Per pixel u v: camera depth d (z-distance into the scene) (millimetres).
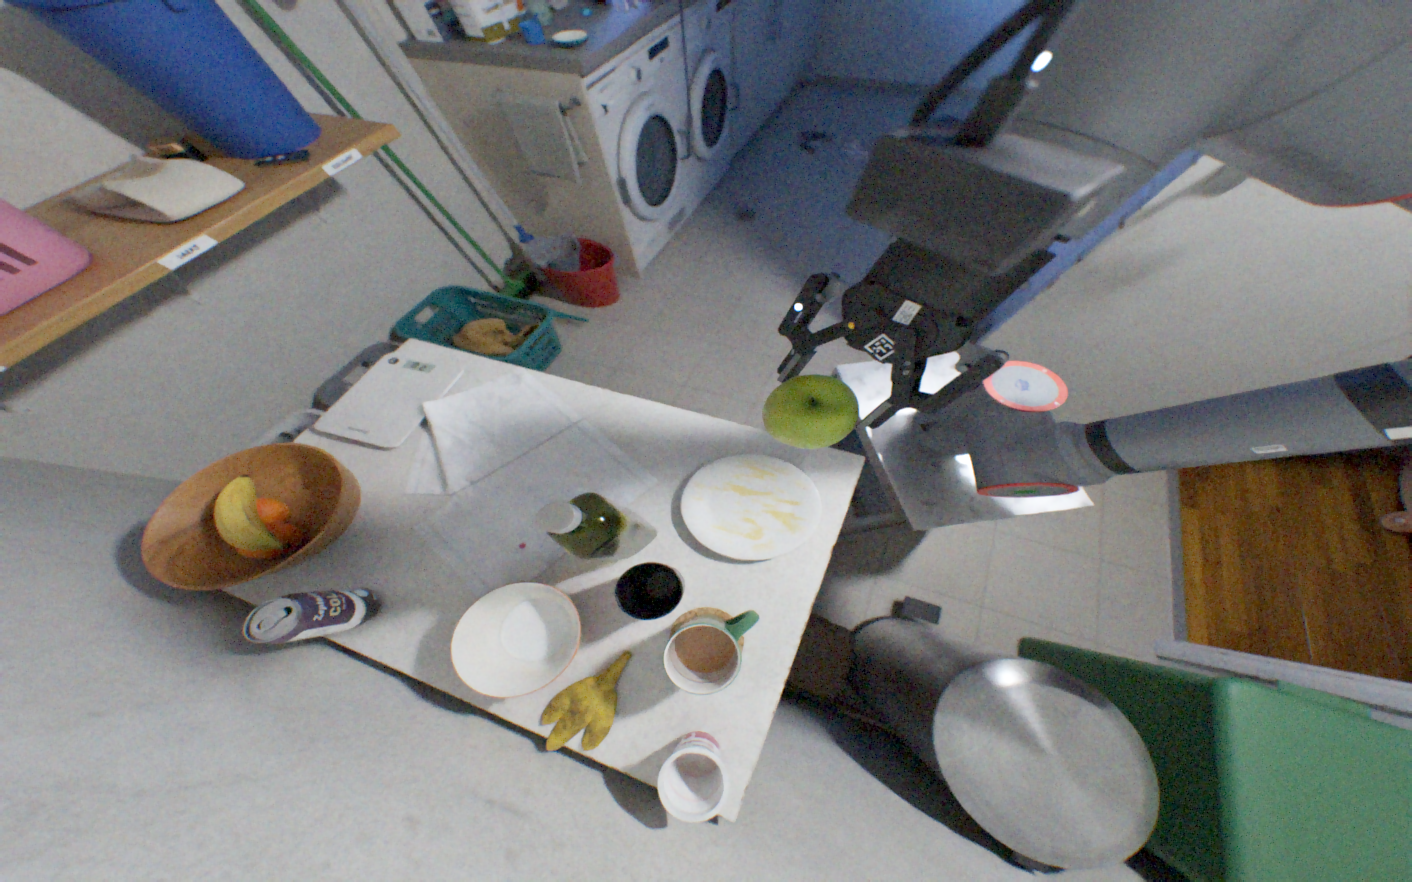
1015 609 1140
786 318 287
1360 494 1265
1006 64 2477
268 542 508
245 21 910
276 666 459
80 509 719
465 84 1223
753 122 2283
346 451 660
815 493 575
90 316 641
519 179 1528
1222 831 566
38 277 624
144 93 709
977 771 571
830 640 952
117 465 1028
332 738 379
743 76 1940
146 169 720
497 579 547
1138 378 1068
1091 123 143
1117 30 130
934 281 198
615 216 1556
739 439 643
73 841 236
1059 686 619
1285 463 1324
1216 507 1261
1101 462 480
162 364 1023
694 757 444
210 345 1087
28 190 768
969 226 130
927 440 759
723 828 432
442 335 1635
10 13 688
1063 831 537
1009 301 1547
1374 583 1139
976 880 487
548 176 1402
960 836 580
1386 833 541
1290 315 785
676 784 411
